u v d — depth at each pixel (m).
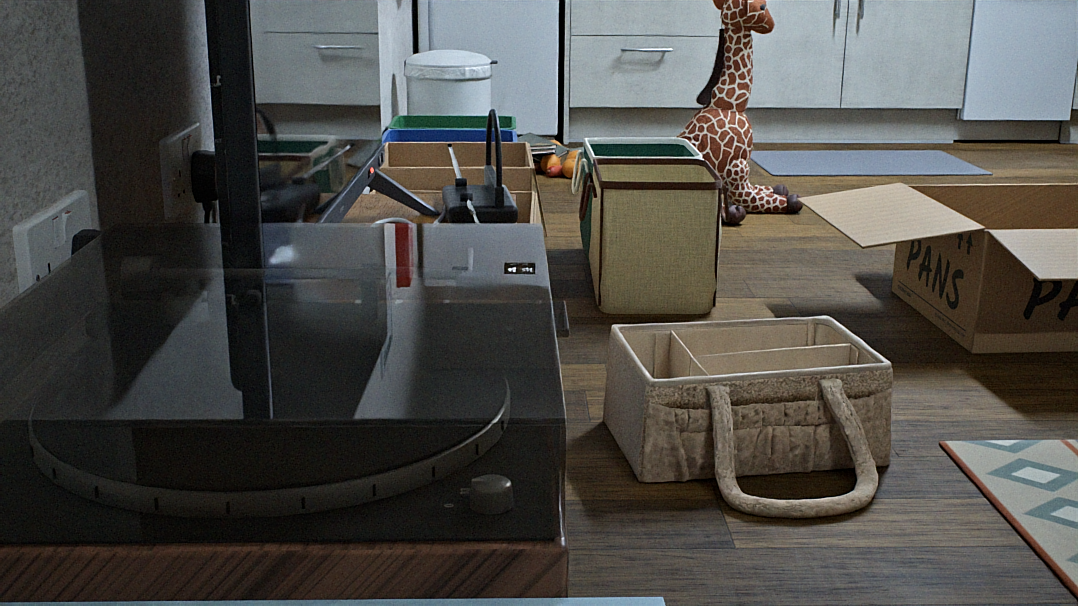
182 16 1.388
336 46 1.314
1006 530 1.733
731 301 2.817
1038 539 1.693
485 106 3.938
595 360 2.416
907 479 1.895
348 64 1.393
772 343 2.116
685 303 2.702
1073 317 2.471
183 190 1.361
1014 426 2.105
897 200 2.687
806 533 1.720
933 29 4.854
